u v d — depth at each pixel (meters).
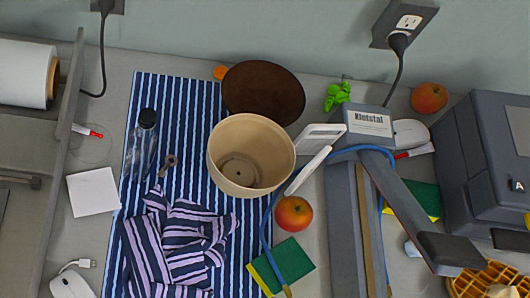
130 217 0.966
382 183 0.848
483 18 0.952
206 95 1.104
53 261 0.921
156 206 0.967
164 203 0.966
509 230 0.903
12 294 0.786
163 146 1.041
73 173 1.005
